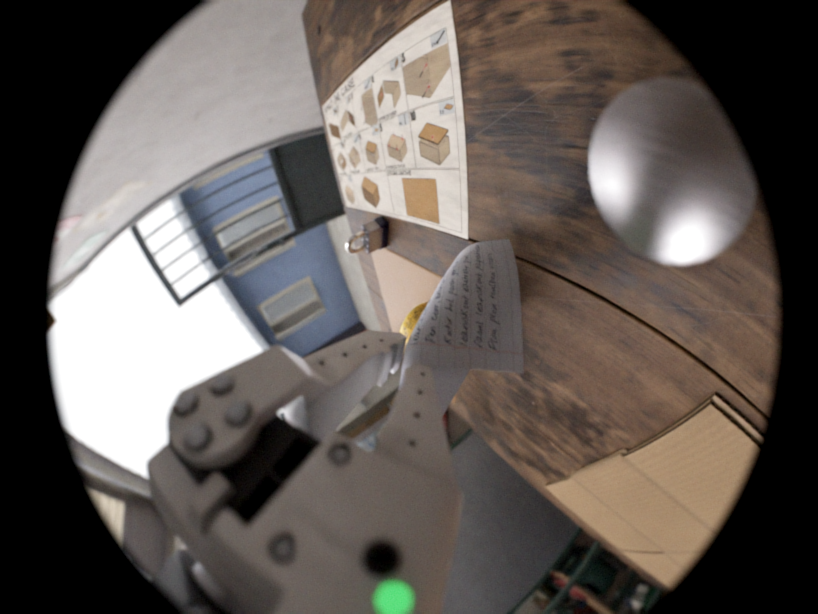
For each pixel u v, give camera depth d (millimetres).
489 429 303
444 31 65
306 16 110
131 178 220
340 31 106
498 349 89
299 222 1442
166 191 541
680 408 60
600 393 114
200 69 111
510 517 916
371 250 269
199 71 113
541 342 147
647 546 74
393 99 129
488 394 254
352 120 187
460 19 54
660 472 70
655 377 74
